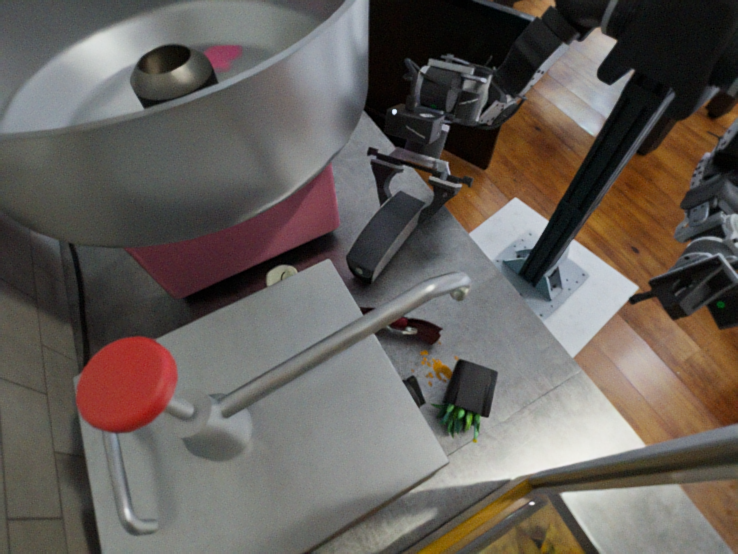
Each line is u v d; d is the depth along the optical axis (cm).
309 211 59.1
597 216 182.8
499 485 48.2
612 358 148.5
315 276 39.1
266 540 28.0
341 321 36.5
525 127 215.2
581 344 103.0
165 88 45.7
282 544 27.8
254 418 32.3
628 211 183.7
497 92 65.4
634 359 148.0
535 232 121.7
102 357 19.8
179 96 46.4
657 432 134.6
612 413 51.9
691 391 141.1
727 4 45.2
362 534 46.1
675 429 134.8
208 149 31.4
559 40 62.3
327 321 36.5
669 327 153.9
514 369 55.4
